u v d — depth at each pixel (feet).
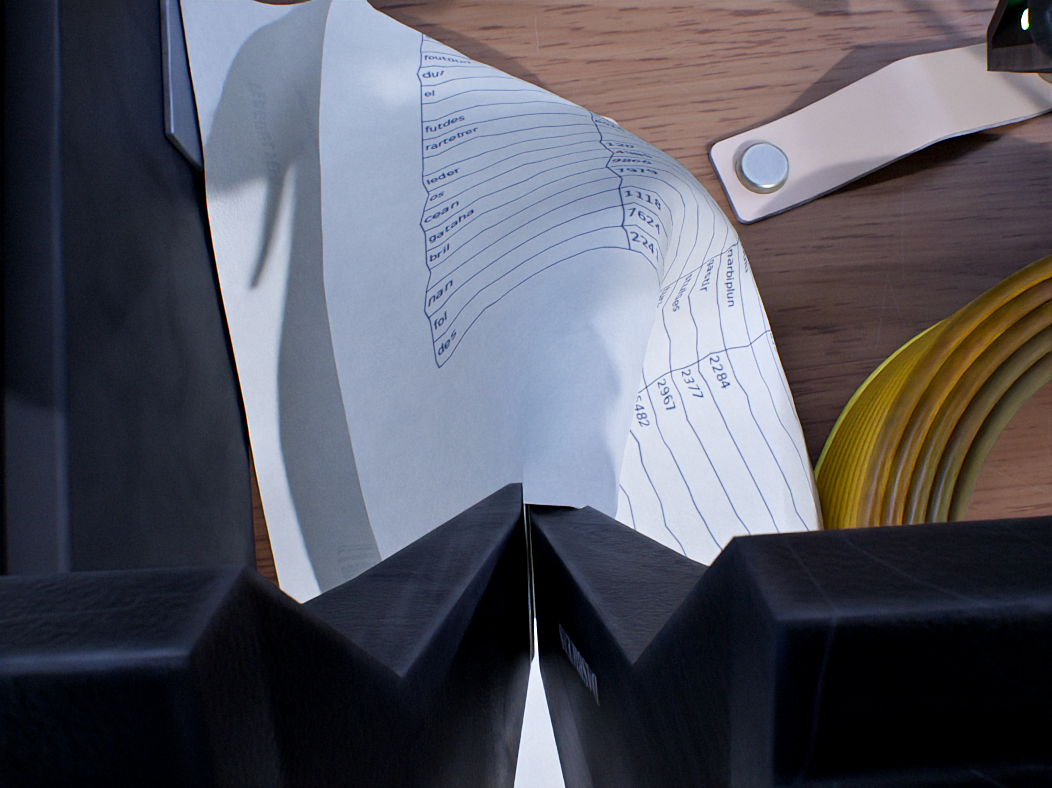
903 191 0.850
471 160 0.619
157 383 0.621
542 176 0.556
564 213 0.495
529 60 0.885
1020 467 0.795
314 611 0.210
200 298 0.724
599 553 0.246
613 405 0.363
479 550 0.256
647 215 0.482
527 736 0.630
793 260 0.838
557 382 0.368
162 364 0.633
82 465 0.505
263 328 0.794
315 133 0.838
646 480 0.642
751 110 0.870
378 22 0.752
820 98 0.871
